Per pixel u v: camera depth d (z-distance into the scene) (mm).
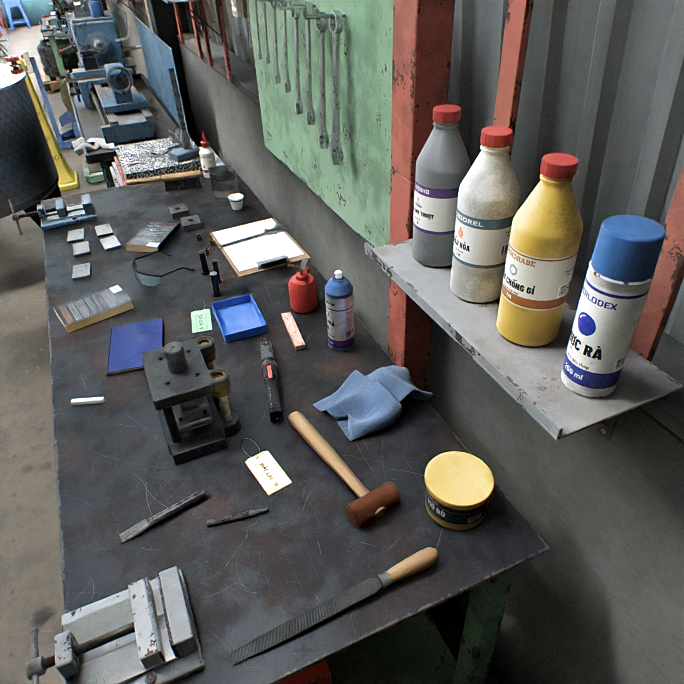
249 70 2428
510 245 721
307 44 1381
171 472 1098
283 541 970
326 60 1371
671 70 743
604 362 657
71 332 1480
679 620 855
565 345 776
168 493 1058
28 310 3124
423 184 875
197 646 814
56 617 1748
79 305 1542
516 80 831
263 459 1114
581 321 651
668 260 678
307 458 1113
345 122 1370
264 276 1669
